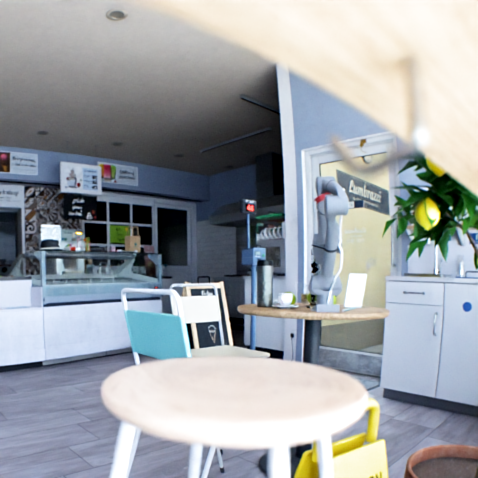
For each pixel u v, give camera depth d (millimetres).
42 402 2965
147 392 430
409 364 2565
